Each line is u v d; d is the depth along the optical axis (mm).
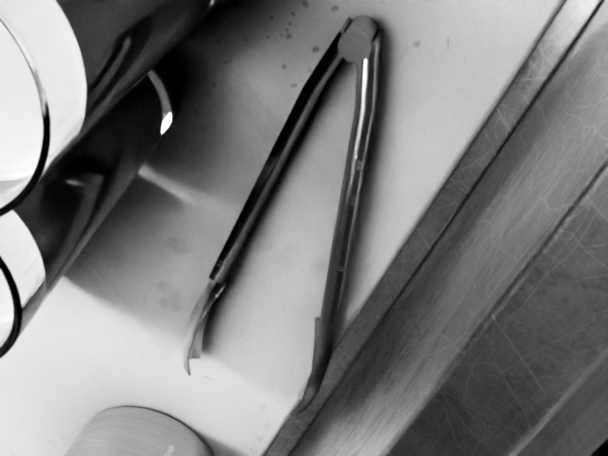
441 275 345
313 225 381
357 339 422
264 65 350
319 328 383
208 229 395
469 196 372
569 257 241
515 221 282
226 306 413
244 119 364
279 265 395
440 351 288
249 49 348
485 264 290
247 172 376
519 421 272
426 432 283
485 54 327
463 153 350
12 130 237
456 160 351
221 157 375
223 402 444
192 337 398
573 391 259
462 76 334
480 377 268
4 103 234
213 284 388
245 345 422
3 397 481
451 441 283
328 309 377
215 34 348
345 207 352
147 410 456
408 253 392
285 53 345
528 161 306
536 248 246
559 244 240
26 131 236
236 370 431
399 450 290
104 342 443
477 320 265
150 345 436
